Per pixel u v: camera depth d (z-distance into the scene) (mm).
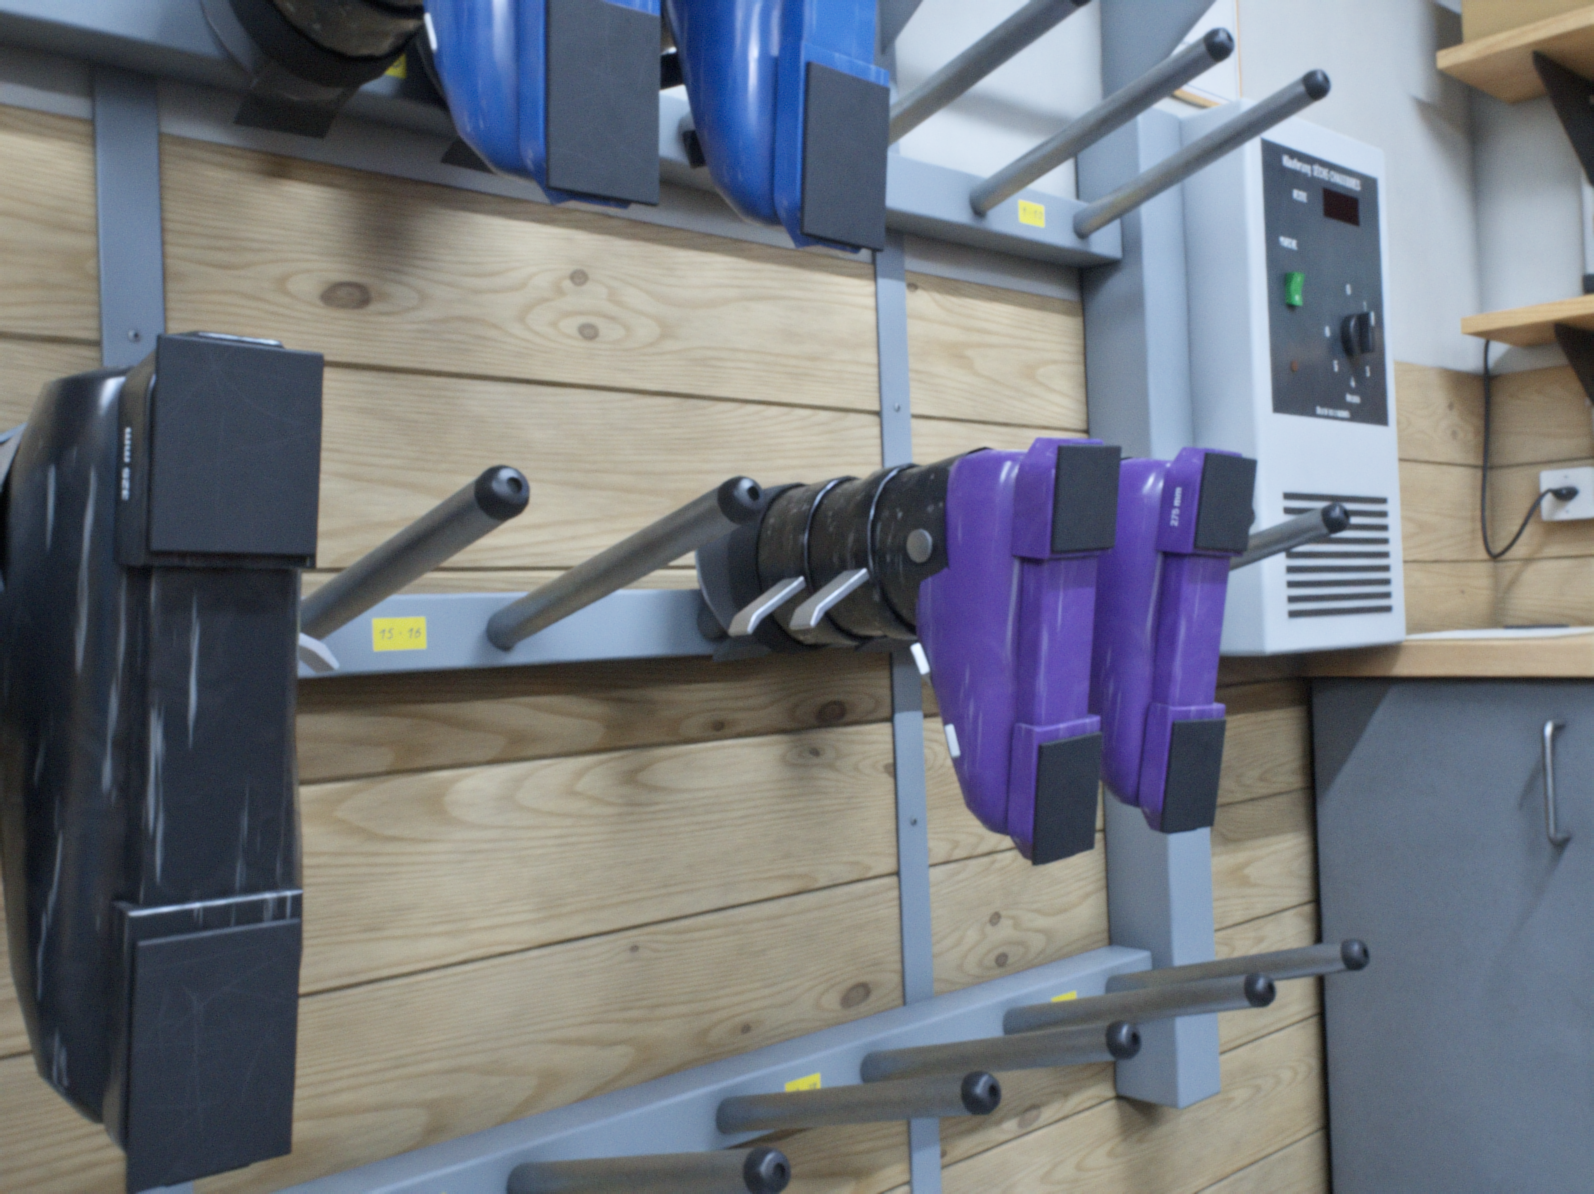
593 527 1240
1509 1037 1799
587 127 723
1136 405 1648
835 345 1435
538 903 1191
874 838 1446
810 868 1389
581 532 1231
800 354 1404
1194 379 1687
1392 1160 1907
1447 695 1845
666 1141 1194
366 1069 1088
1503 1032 1804
